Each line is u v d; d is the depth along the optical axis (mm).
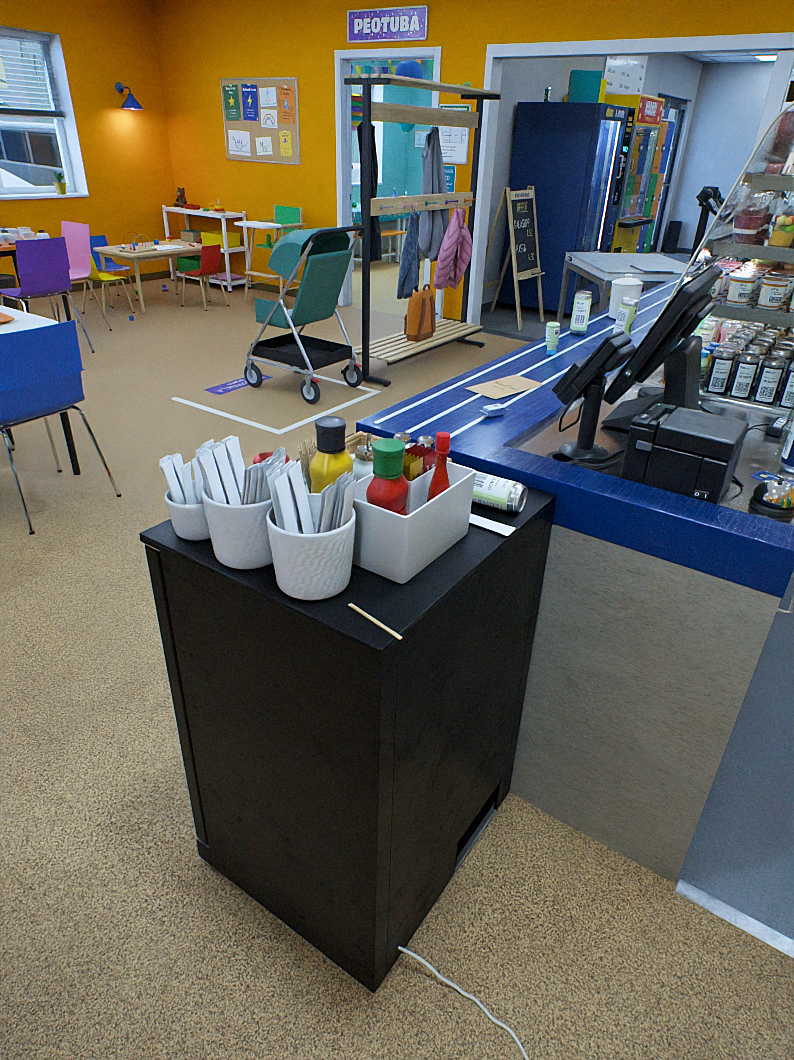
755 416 1805
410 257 4666
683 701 1405
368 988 1376
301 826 1269
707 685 1359
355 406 4388
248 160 6898
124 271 7455
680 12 4482
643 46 4656
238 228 7350
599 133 6576
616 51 4755
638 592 1365
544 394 1841
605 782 1614
